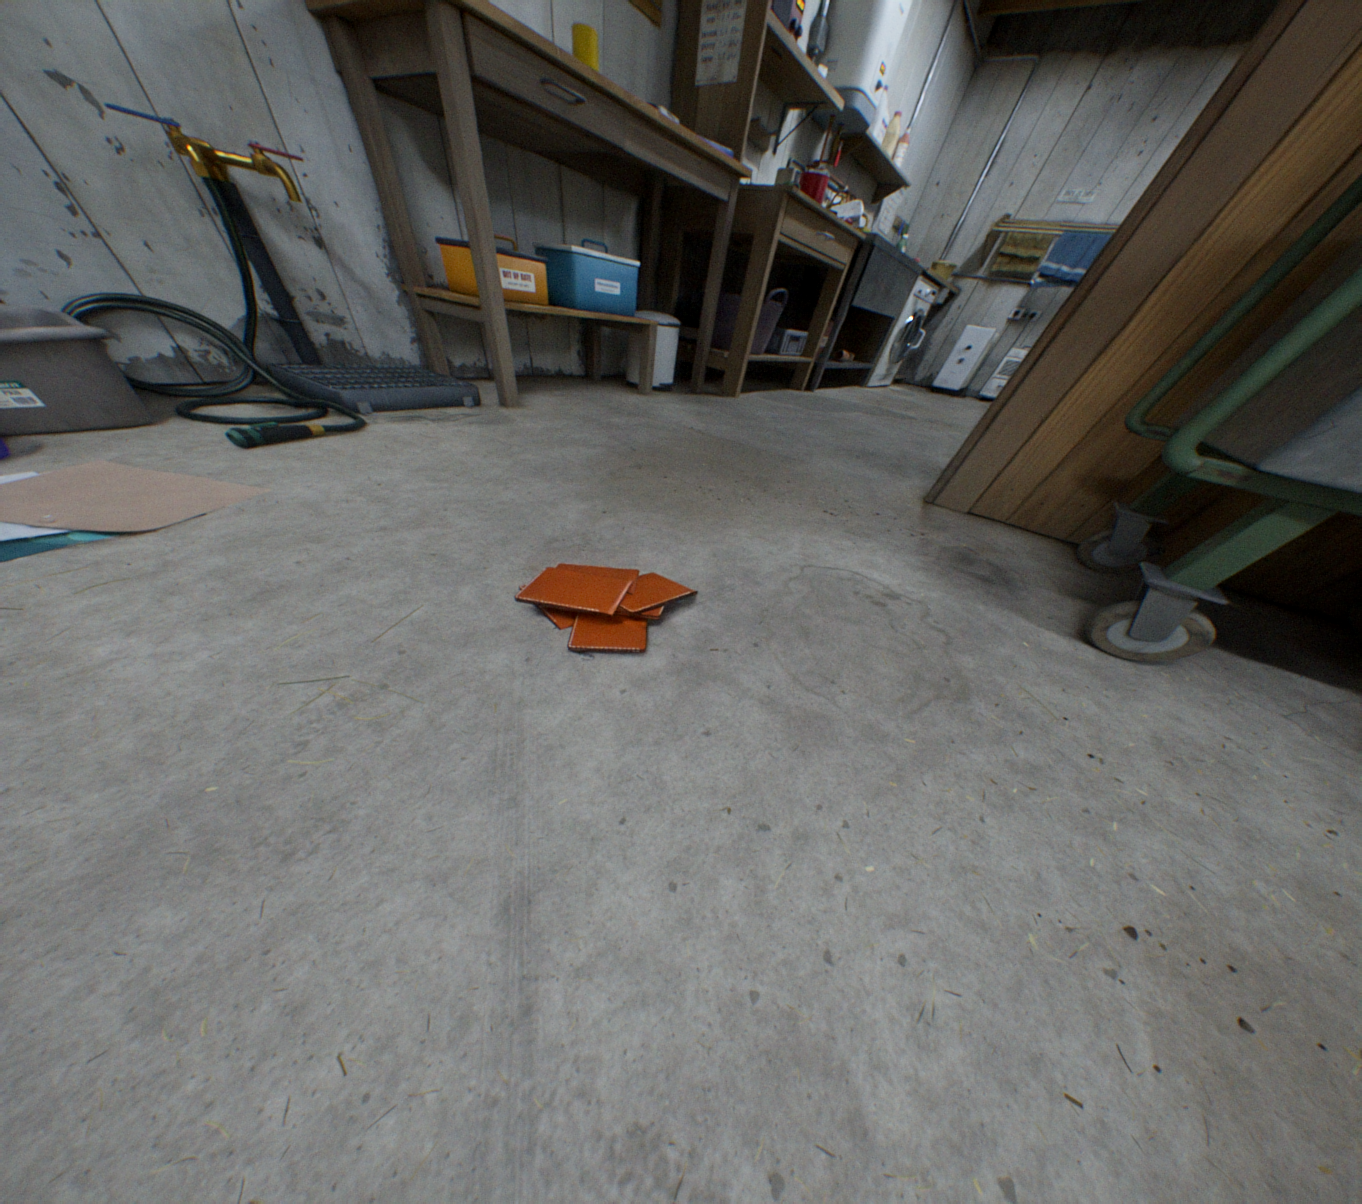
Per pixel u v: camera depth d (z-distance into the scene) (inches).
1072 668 22.93
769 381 110.90
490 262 41.64
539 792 13.40
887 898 12.24
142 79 31.26
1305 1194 8.71
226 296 40.21
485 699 16.04
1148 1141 9.02
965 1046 9.86
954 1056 9.70
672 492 36.26
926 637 23.46
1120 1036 10.39
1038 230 114.81
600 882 11.59
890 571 29.55
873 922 11.69
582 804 13.28
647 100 57.61
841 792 14.86
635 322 61.22
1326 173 22.62
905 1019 10.11
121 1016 8.52
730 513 34.20
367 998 9.19
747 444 53.33
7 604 16.66
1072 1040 10.21
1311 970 12.20
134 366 38.59
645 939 10.69
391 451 35.24
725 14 52.18
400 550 23.46
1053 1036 10.22
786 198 60.48
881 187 110.34
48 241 32.19
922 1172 8.27
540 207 55.52
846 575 28.17
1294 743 20.32
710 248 81.05
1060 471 36.27
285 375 43.21
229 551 21.32
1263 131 22.80
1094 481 35.46
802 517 35.61
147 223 34.85
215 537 22.13
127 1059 8.09
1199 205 25.14
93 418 30.13
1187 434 17.42
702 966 10.41
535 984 9.73
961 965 11.15
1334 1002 11.62
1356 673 26.68
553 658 18.28
